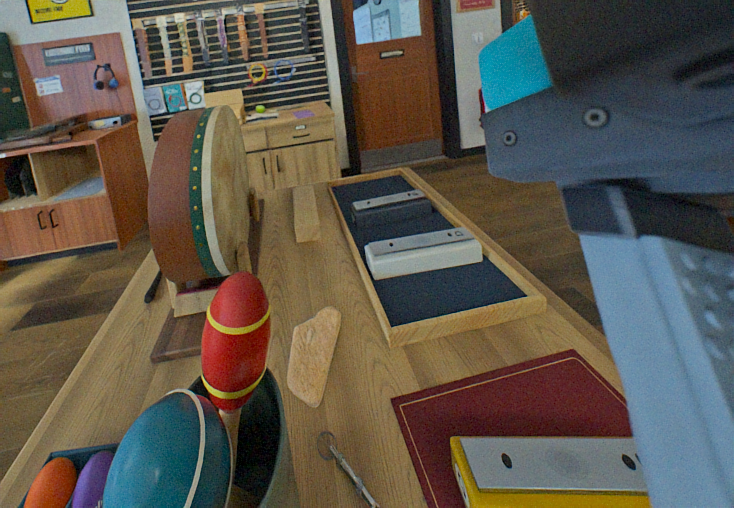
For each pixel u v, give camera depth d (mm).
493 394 316
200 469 155
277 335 420
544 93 64
